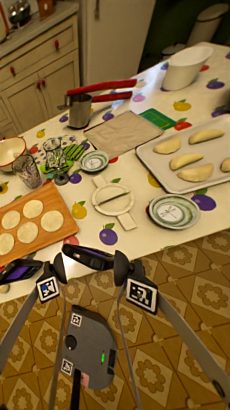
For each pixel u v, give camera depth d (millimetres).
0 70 941
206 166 277
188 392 629
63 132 491
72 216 342
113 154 380
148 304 80
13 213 390
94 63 1040
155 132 365
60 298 943
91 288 914
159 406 636
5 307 1027
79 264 290
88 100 430
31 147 511
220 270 766
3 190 457
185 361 669
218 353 650
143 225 285
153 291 77
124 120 418
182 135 339
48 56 947
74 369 673
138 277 86
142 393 667
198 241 849
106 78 1150
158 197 276
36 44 883
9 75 976
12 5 911
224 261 777
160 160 332
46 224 344
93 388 614
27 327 929
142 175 332
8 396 810
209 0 1244
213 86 380
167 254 868
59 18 815
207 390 616
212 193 272
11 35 954
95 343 675
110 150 389
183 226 244
